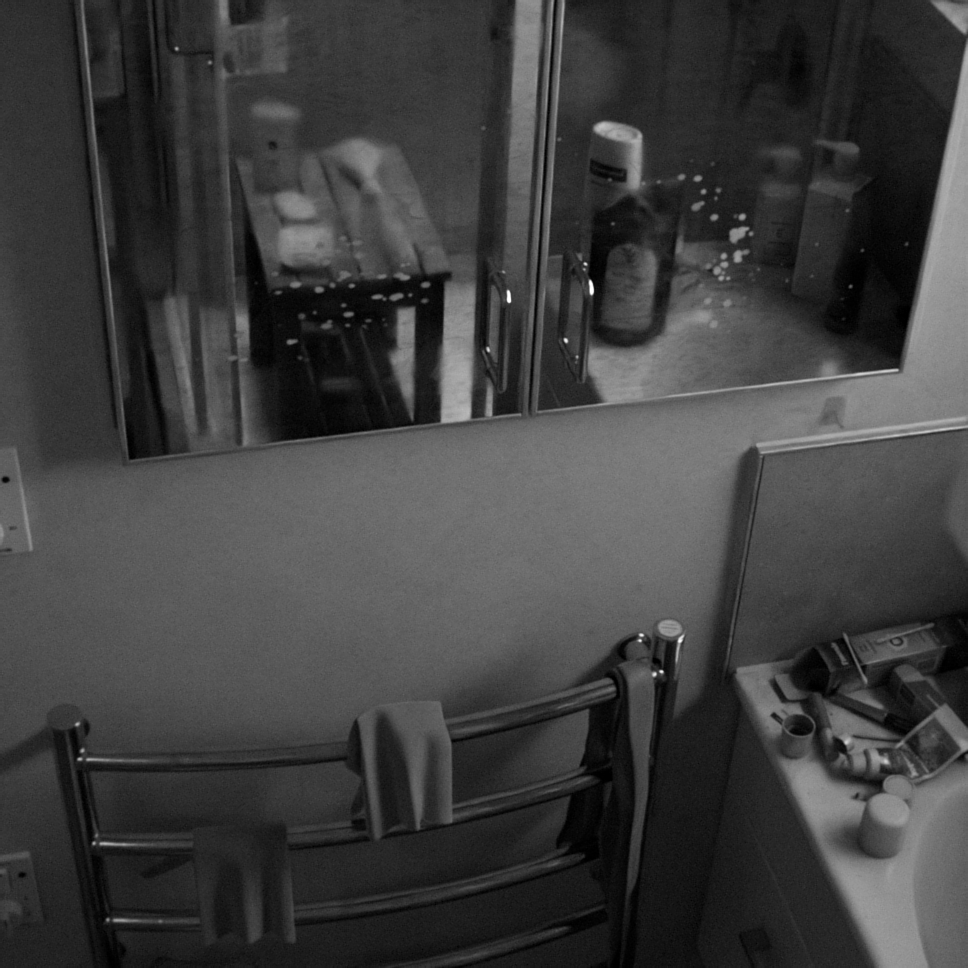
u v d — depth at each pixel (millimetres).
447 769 1681
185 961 1893
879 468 1780
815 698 1869
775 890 1905
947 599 1930
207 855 1717
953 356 1724
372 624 1761
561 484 1706
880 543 1848
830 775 1805
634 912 1993
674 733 1974
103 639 1690
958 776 1808
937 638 1906
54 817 1825
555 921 1956
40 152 1366
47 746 1760
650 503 1749
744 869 1998
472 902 2078
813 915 1801
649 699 1749
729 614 1865
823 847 1732
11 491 1547
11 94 1330
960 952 1762
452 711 1866
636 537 1773
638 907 1990
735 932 2055
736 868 2026
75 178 1383
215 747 1654
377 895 1827
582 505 1729
